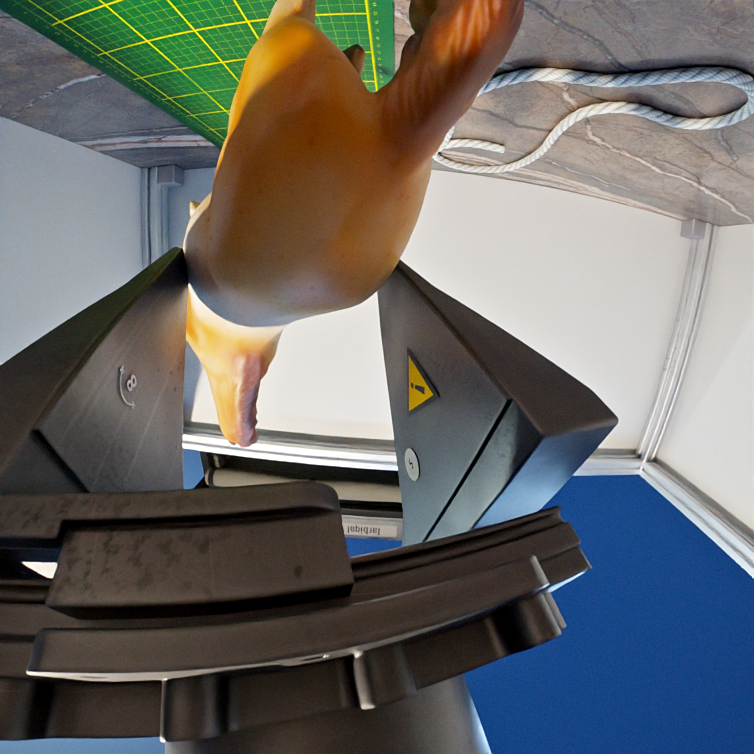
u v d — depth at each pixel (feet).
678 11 0.402
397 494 4.410
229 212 0.181
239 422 0.441
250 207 0.175
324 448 2.282
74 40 0.546
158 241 1.857
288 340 2.159
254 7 0.560
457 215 1.881
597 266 1.931
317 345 2.164
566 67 0.699
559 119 0.995
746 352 1.508
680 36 0.462
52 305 1.249
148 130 1.193
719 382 1.706
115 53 0.640
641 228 1.830
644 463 2.236
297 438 2.388
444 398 0.225
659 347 2.081
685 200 1.430
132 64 0.706
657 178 1.272
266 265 0.203
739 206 1.256
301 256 0.201
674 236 1.825
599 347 2.103
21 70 0.598
